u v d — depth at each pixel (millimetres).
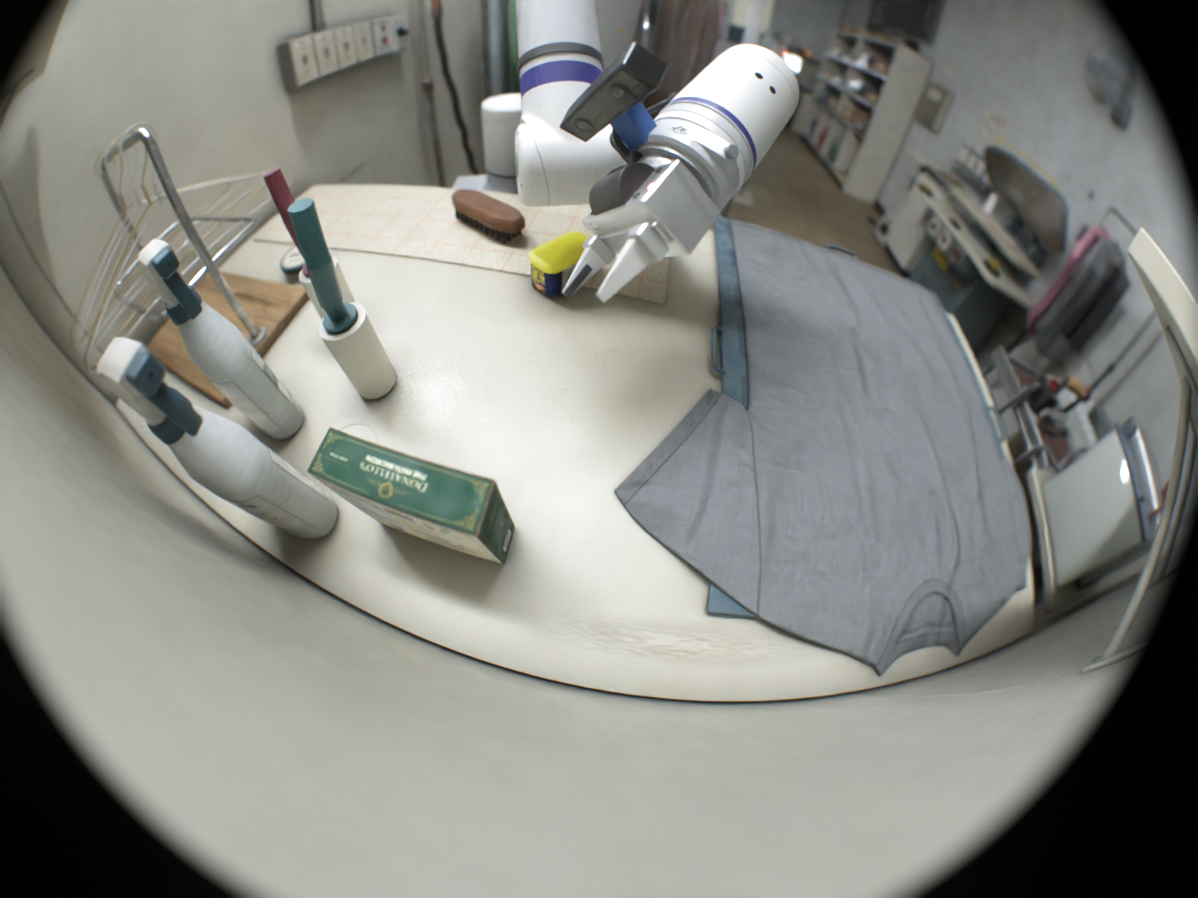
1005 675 82
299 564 266
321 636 140
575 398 408
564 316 484
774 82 253
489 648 249
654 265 557
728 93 246
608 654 251
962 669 165
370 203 657
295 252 514
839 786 50
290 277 501
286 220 304
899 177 2620
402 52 861
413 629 250
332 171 810
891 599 248
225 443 181
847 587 264
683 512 327
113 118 185
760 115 252
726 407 393
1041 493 290
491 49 1061
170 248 161
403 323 463
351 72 714
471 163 1269
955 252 1294
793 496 328
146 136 159
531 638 257
